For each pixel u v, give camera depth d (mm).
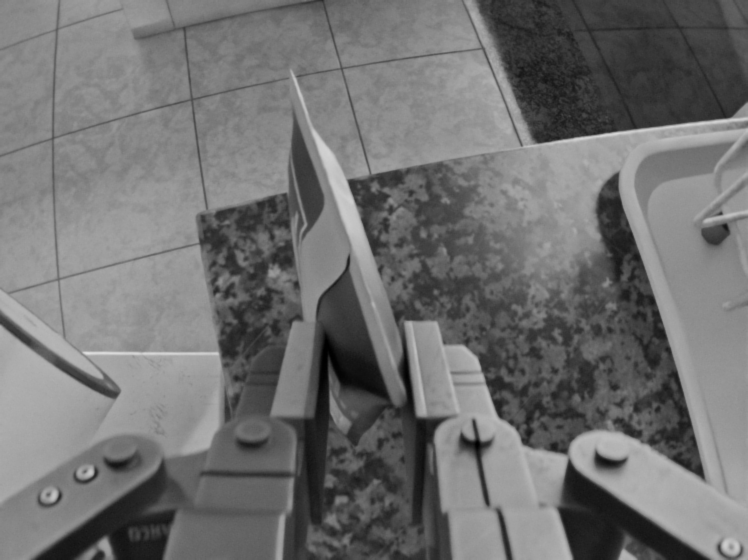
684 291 273
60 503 67
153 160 1188
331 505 237
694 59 1413
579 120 1310
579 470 77
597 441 81
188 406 406
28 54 1236
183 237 1151
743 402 261
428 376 103
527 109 1303
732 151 250
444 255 270
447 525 63
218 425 405
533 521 62
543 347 263
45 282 1099
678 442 257
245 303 256
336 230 98
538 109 1306
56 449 233
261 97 1249
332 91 1268
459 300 265
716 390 261
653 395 262
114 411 399
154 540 76
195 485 80
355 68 1289
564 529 79
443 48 1327
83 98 1214
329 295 109
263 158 1211
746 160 297
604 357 265
